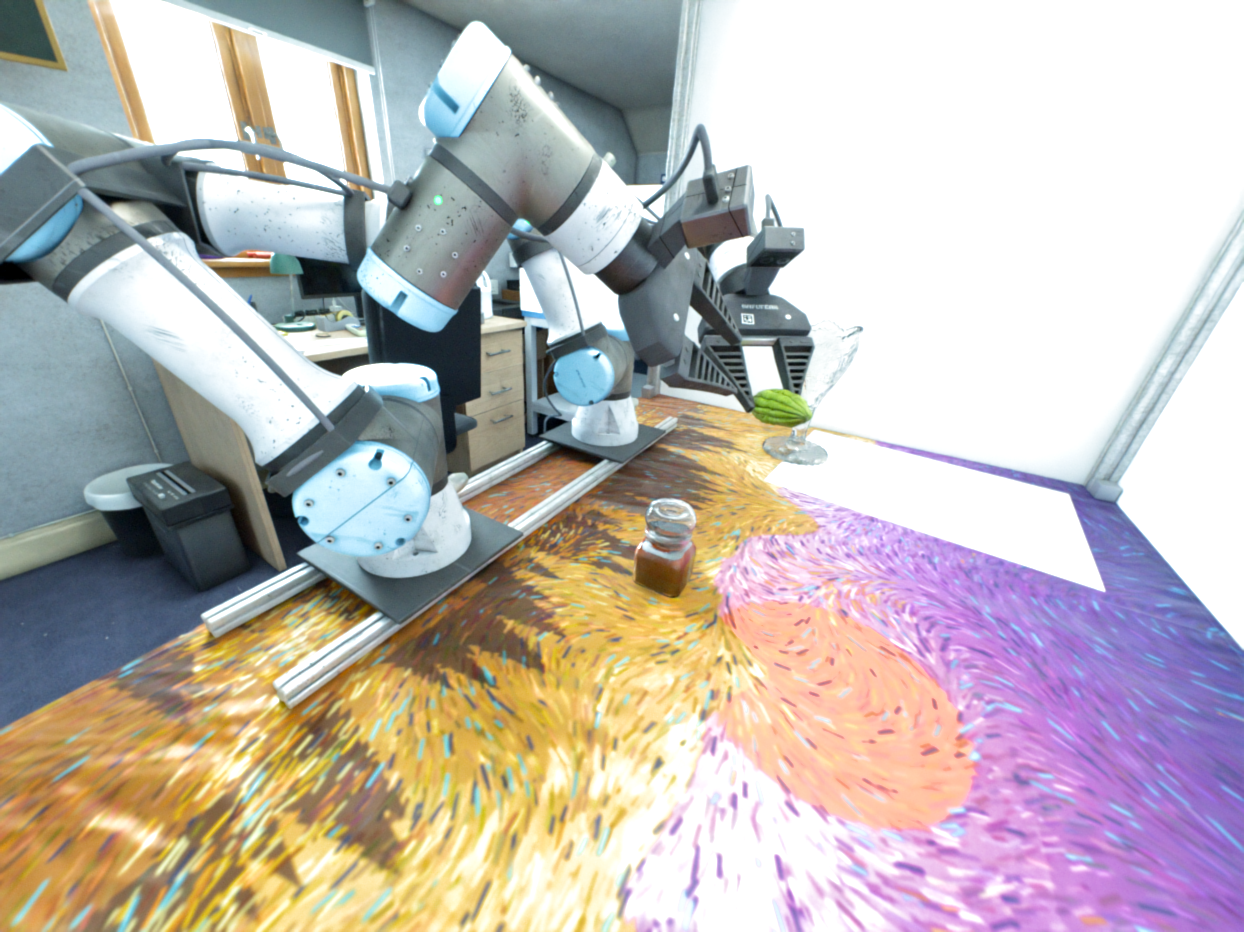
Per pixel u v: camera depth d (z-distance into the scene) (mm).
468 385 1624
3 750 334
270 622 454
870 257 879
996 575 577
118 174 256
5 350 1395
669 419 986
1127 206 691
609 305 2178
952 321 847
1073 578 579
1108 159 685
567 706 387
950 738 377
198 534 1446
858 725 384
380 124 2109
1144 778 355
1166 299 703
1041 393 817
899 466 866
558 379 672
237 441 1388
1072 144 698
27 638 1306
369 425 329
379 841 295
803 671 431
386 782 327
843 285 918
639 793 328
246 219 333
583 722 375
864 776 346
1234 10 589
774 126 886
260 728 358
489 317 2247
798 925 268
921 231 826
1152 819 329
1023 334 802
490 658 427
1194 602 548
